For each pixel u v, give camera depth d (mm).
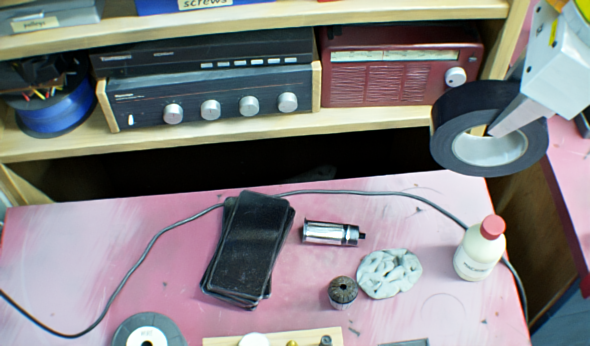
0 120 847
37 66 758
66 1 639
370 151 1517
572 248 815
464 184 911
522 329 770
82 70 829
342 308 787
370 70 805
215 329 778
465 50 777
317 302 802
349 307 797
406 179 918
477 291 806
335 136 1449
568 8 416
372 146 1499
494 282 814
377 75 814
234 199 866
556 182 858
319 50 814
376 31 784
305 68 783
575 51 409
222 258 779
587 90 427
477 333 770
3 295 535
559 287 882
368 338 770
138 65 760
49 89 790
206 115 809
